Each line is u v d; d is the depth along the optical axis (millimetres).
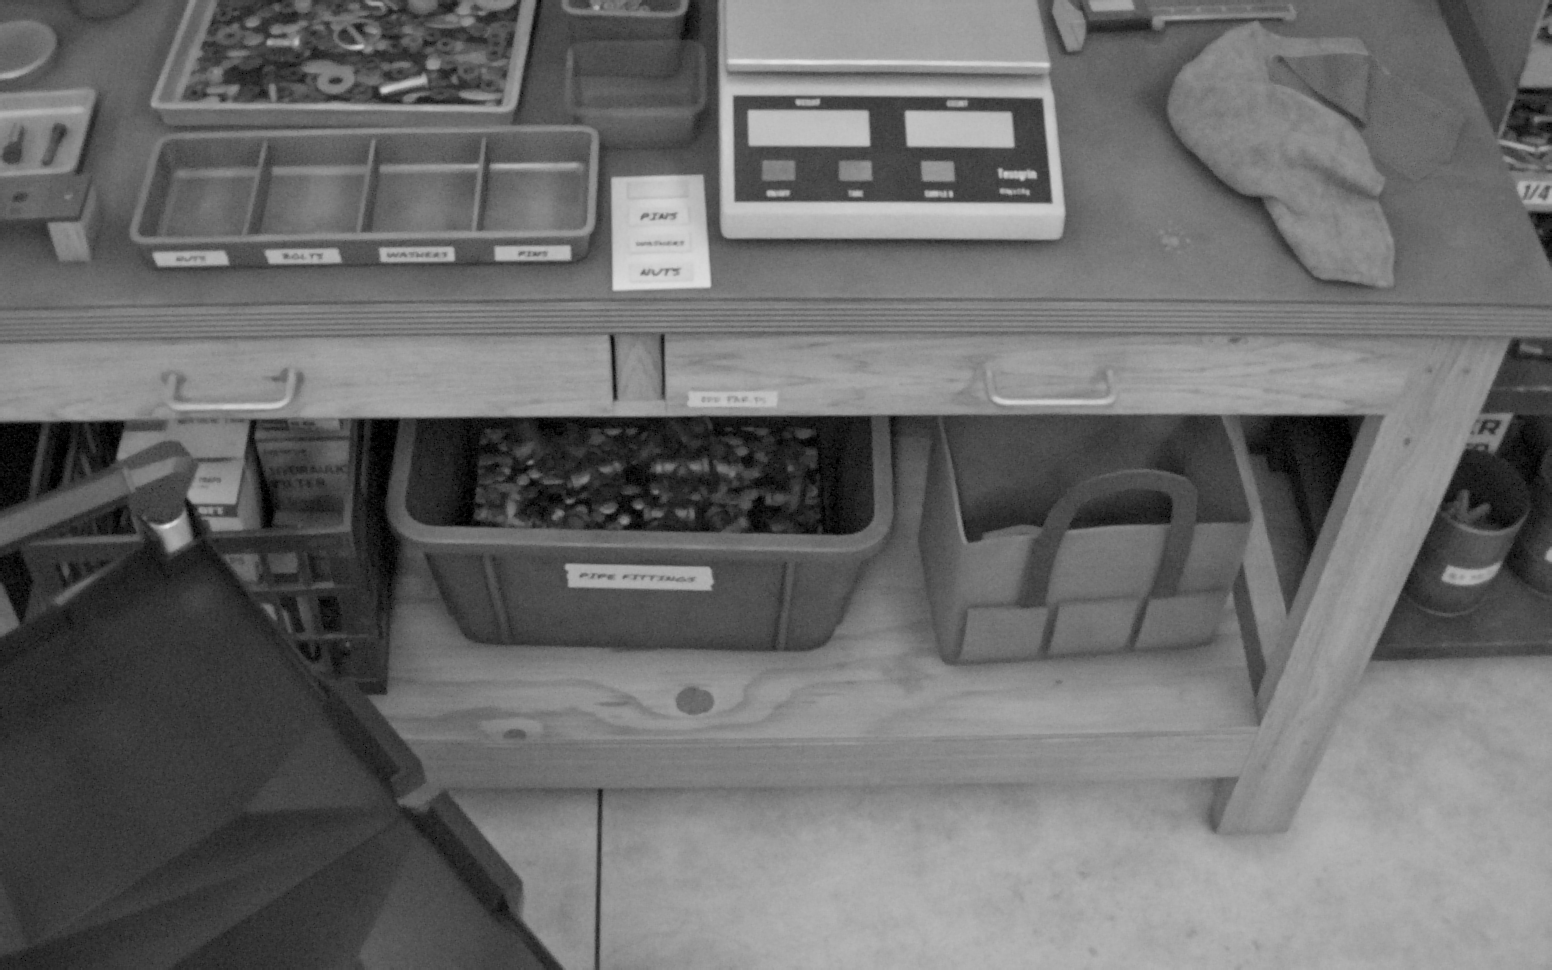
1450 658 2309
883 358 1573
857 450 2068
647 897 2164
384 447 2159
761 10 1583
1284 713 2032
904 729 2042
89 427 2092
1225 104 1607
